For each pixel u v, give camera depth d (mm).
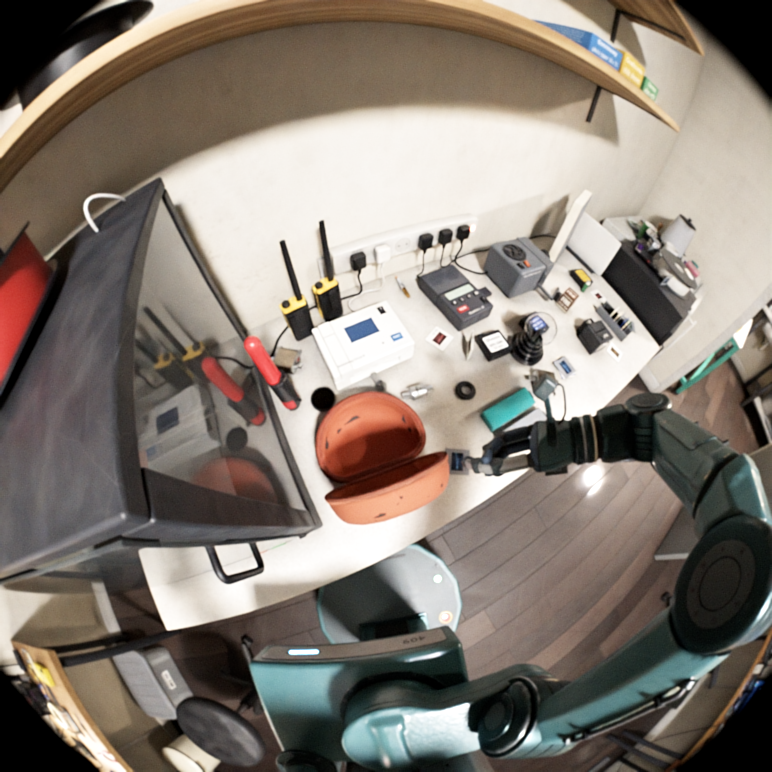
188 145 270
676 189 772
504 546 1140
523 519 1193
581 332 674
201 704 376
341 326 605
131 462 96
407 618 810
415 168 511
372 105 353
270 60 214
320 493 515
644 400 246
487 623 975
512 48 275
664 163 733
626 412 251
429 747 138
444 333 679
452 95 373
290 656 261
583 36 140
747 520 60
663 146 615
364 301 720
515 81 356
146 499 98
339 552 468
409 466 482
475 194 639
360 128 387
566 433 289
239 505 199
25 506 64
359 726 156
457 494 520
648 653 76
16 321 88
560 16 170
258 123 302
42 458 79
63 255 172
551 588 1031
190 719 324
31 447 80
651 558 1026
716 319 873
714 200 580
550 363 655
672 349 1251
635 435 244
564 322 717
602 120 481
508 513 1209
